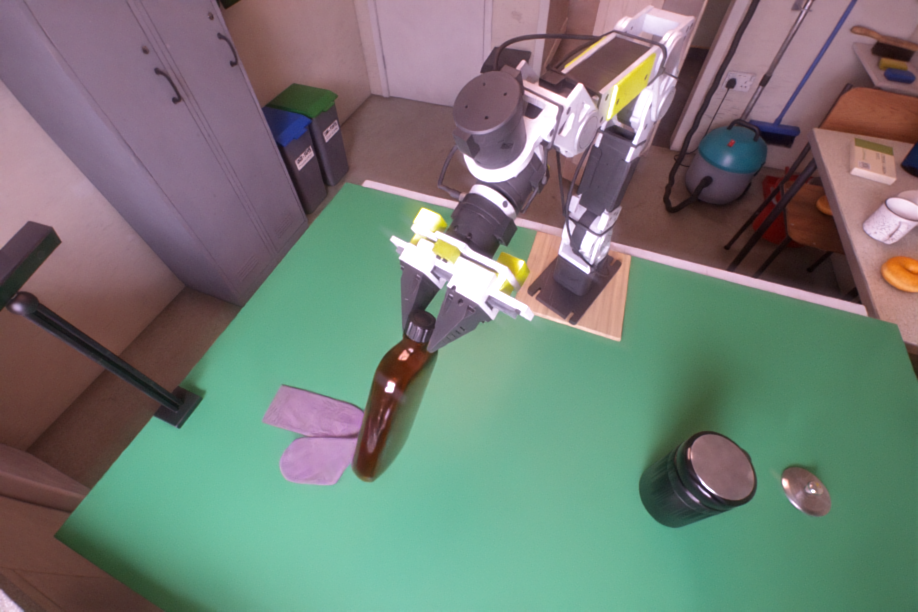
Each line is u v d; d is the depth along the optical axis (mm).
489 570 541
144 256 1739
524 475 614
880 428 643
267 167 1781
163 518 590
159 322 1842
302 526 579
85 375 1633
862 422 649
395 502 596
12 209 1292
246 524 582
